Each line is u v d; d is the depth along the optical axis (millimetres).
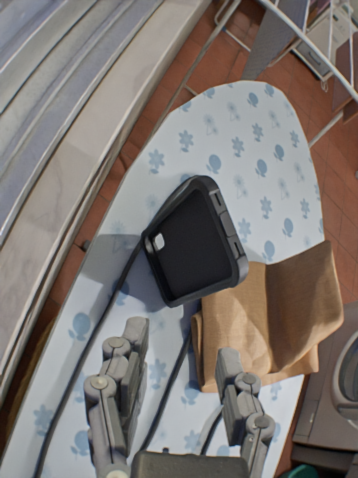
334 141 2112
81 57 293
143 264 402
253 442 132
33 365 969
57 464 306
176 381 385
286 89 2008
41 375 325
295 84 2071
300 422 1447
